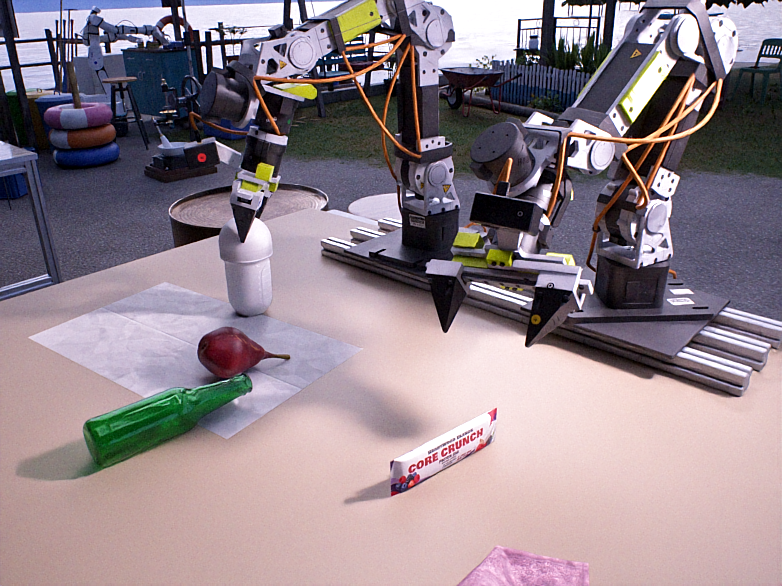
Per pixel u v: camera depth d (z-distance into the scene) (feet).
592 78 2.752
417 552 1.966
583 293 2.375
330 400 2.729
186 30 24.083
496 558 1.859
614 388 2.758
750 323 3.063
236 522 2.097
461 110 27.895
